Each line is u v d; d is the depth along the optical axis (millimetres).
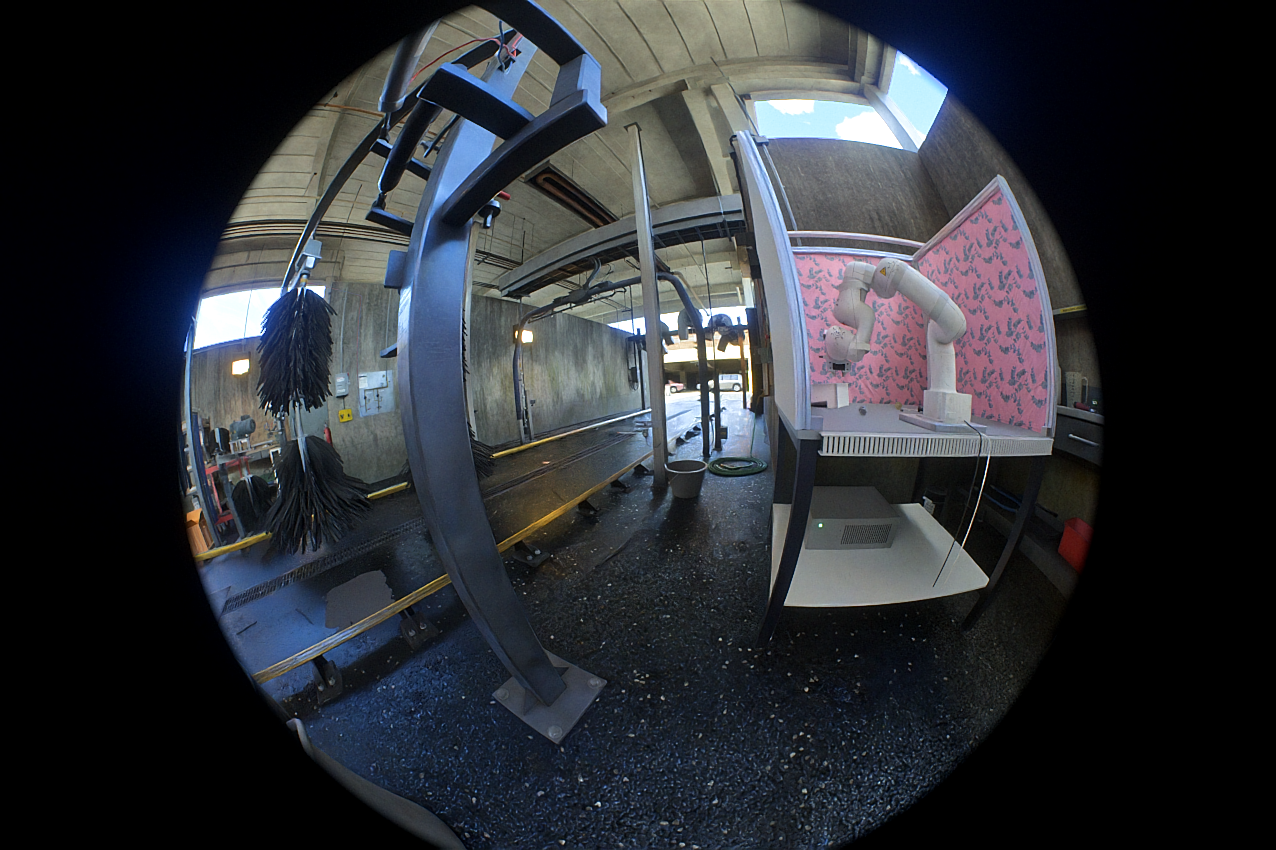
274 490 1300
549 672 471
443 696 364
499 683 493
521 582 1069
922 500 1087
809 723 286
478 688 447
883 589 485
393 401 2725
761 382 6729
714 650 665
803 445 490
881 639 443
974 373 423
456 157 205
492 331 4421
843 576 621
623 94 1287
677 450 3541
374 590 710
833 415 646
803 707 346
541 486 2451
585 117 131
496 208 287
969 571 309
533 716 392
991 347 297
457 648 589
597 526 1666
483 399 4399
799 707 352
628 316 11891
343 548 927
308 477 721
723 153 2467
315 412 1719
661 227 2881
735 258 6407
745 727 344
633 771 250
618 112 1489
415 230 243
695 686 527
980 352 365
